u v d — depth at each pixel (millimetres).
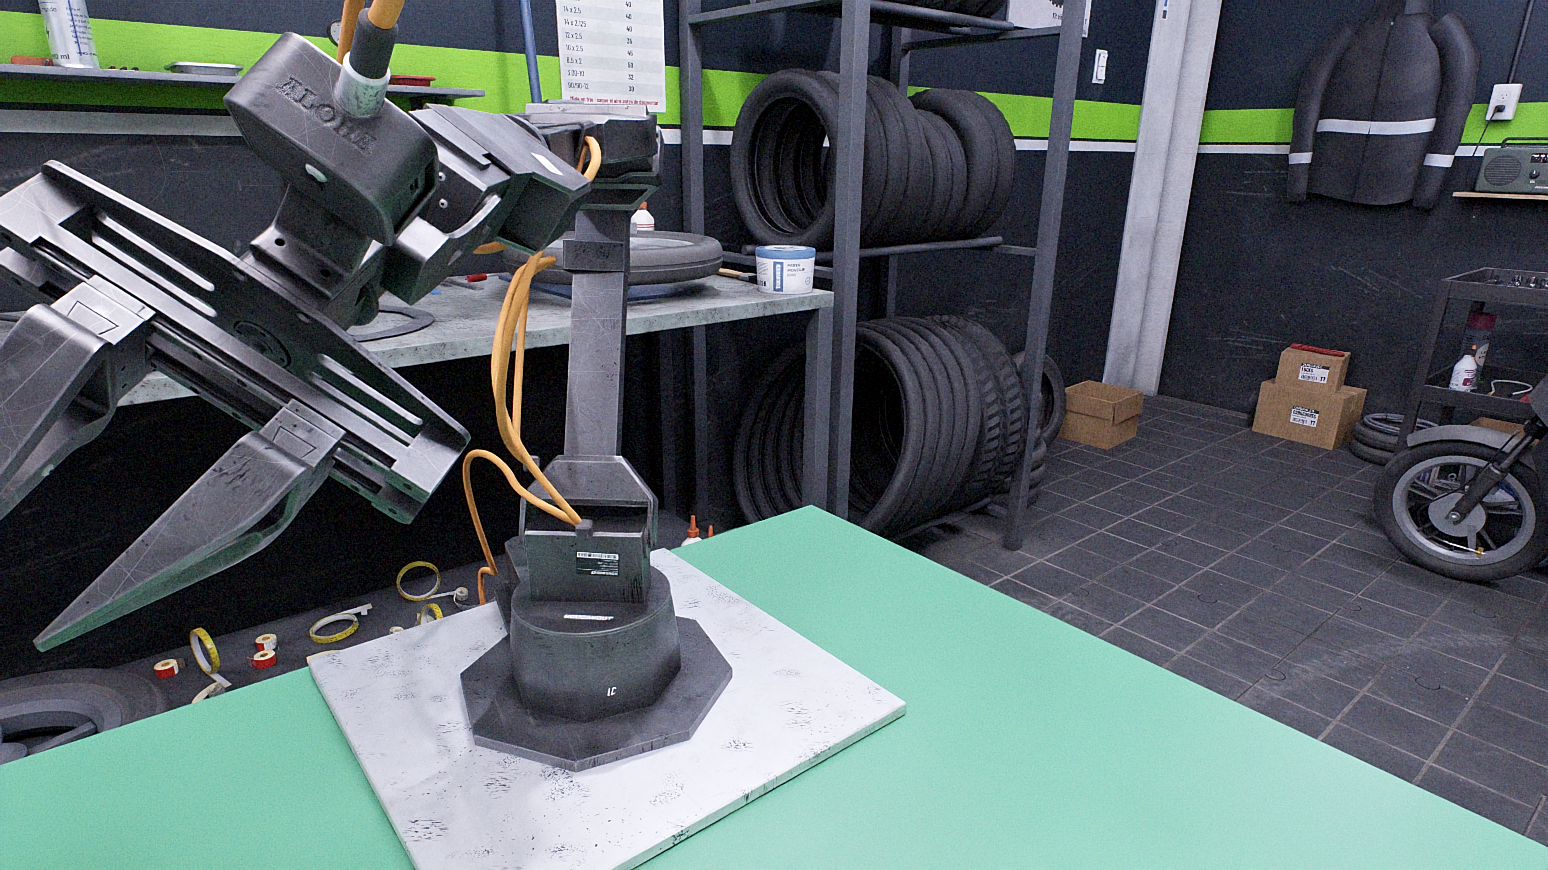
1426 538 2481
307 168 230
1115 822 577
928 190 2073
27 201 260
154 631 1711
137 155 1504
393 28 208
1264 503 2963
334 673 707
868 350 2623
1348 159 3392
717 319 1589
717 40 2185
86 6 1413
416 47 1744
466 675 692
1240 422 3860
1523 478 2243
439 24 1761
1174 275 4070
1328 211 3577
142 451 1621
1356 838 566
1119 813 585
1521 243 3132
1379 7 3223
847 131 1741
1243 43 3695
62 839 552
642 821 556
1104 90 3333
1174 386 4227
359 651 739
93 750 632
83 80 1398
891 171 1938
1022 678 734
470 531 2095
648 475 2397
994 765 629
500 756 614
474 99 1842
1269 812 588
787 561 937
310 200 268
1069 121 2200
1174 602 2300
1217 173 3879
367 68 214
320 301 278
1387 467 2489
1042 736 661
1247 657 2052
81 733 1385
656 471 2393
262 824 566
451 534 2065
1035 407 2448
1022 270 3290
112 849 544
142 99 1489
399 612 1851
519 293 497
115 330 257
